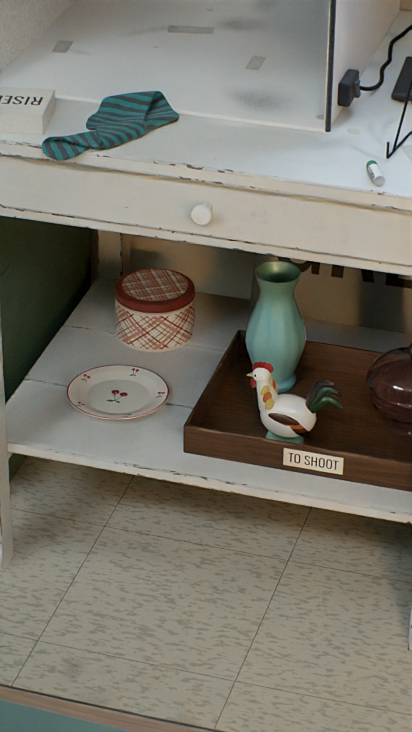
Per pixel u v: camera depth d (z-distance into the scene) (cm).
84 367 304.4
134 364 305.4
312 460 277.5
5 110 252.4
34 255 307.6
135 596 288.3
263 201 246.8
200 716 264.8
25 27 276.1
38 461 319.5
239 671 273.3
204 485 278.8
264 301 290.7
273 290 288.3
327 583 291.5
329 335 314.0
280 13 291.7
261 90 265.1
